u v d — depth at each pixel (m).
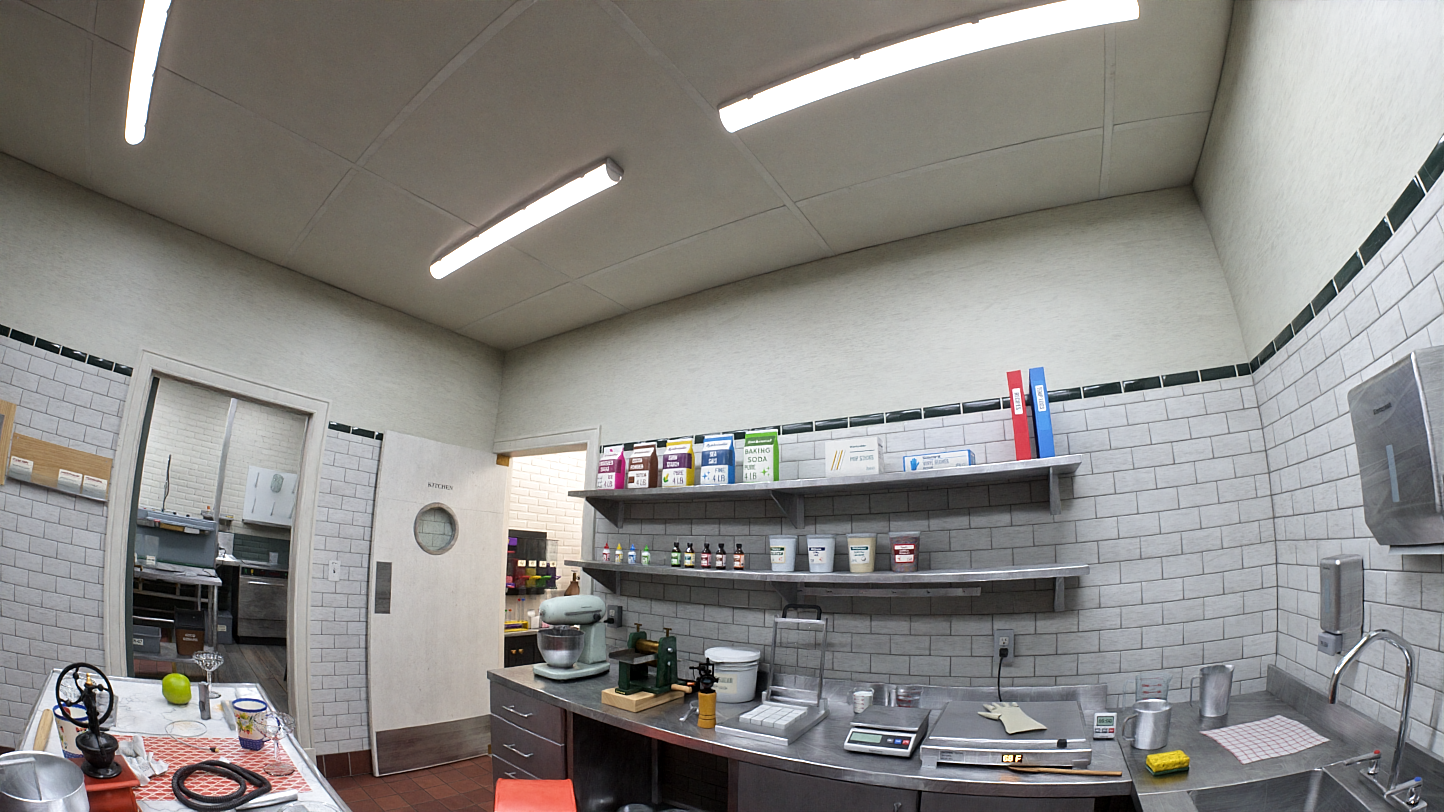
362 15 1.001
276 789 0.686
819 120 1.533
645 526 2.556
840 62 1.266
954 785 1.044
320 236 2.018
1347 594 0.659
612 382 2.914
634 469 2.444
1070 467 1.489
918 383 2.013
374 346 2.725
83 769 0.312
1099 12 0.910
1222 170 1.226
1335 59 0.481
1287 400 1.070
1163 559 1.380
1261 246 1.093
